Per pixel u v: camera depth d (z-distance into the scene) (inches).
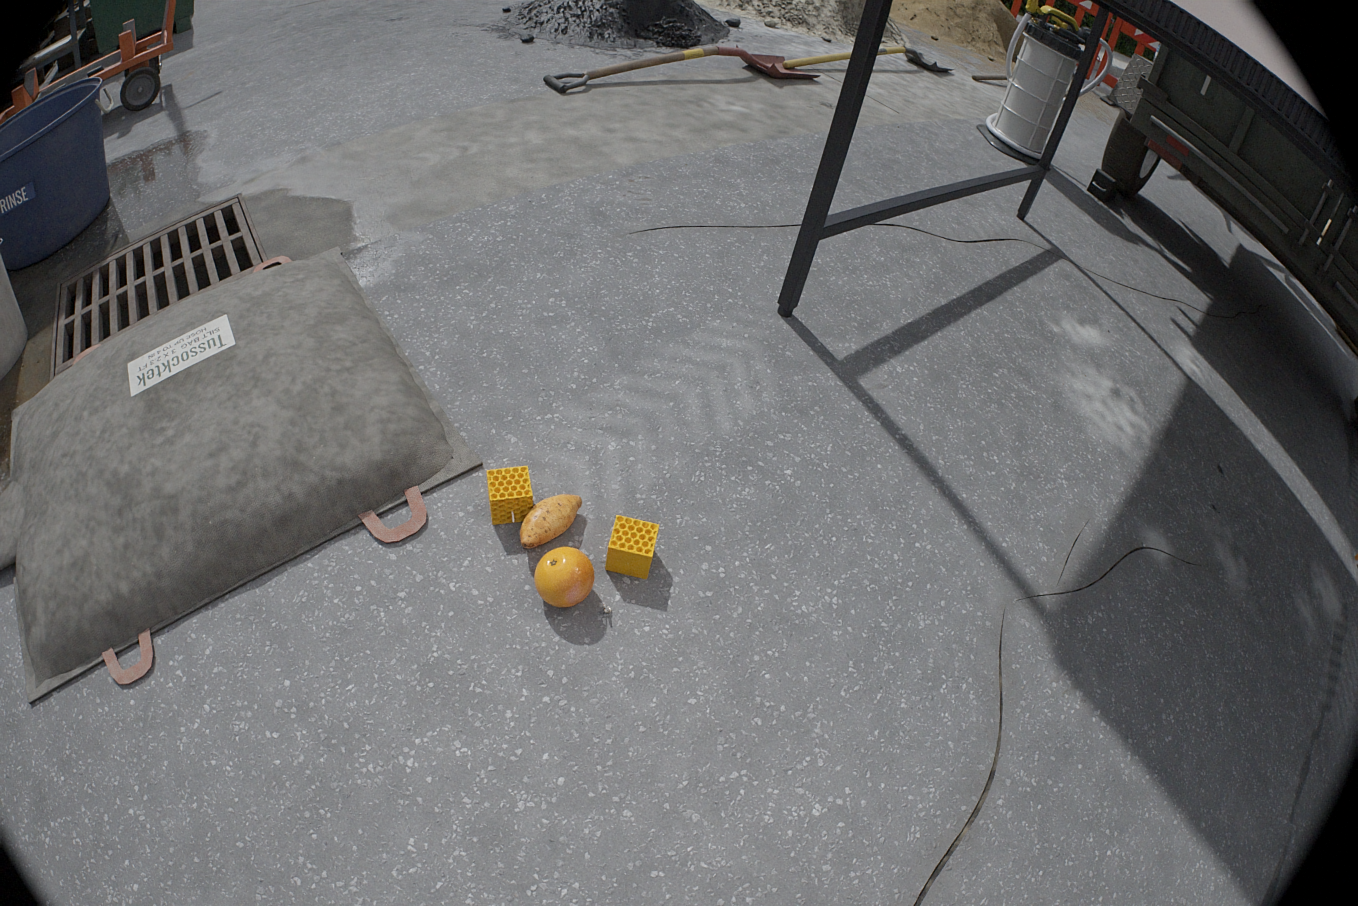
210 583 31.79
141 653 28.64
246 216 55.04
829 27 122.57
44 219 45.52
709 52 87.37
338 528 36.07
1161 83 58.03
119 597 28.62
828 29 122.30
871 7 33.78
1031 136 92.10
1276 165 49.04
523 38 92.26
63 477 29.79
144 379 32.96
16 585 28.28
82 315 44.69
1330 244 45.87
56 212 46.58
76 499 29.44
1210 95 52.67
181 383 35.75
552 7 97.33
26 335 41.35
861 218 50.22
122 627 28.63
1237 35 39.68
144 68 69.64
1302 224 48.68
